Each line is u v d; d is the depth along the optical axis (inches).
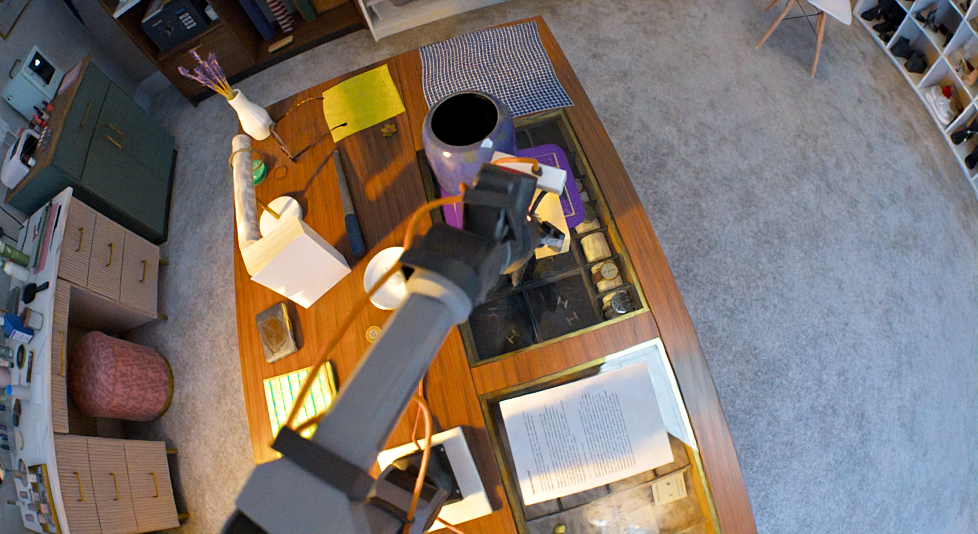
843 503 44.58
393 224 30.44
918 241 57.30
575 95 32.87
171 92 96.14
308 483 8.85
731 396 54.44
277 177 33.50
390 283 28.61
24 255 42.48
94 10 65.65
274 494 8.60
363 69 36.88
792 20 80.24
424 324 12.24
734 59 76.59
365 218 30.91
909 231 58.34
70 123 49.40
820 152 66.67
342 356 27.30
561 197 29.62
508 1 88.95
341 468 9.11
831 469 47.21
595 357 25.52
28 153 45.72
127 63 84.06
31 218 47.24
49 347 37.69
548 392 25.08
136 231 68.47
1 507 24.40
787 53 76.30
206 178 81.03
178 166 84.11
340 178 31.73
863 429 48.27
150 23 66.21
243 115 32.23
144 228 68.77
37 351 37.08
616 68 78.04
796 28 79.14
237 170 26.71
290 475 8.93
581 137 31.33
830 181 64.31
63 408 37.14
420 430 25.03
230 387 63.33
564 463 23.39
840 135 67.50
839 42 76.76
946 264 54.45
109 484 39.97
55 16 56.20
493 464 23.83
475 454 24.16
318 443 9.59
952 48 53.04
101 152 57.42
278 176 33.53
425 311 12.55
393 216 30.68
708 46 78.45
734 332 57.76
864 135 66.88
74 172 49.93
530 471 23.44
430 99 34.34
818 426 50.21
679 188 67.29
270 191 33.07
